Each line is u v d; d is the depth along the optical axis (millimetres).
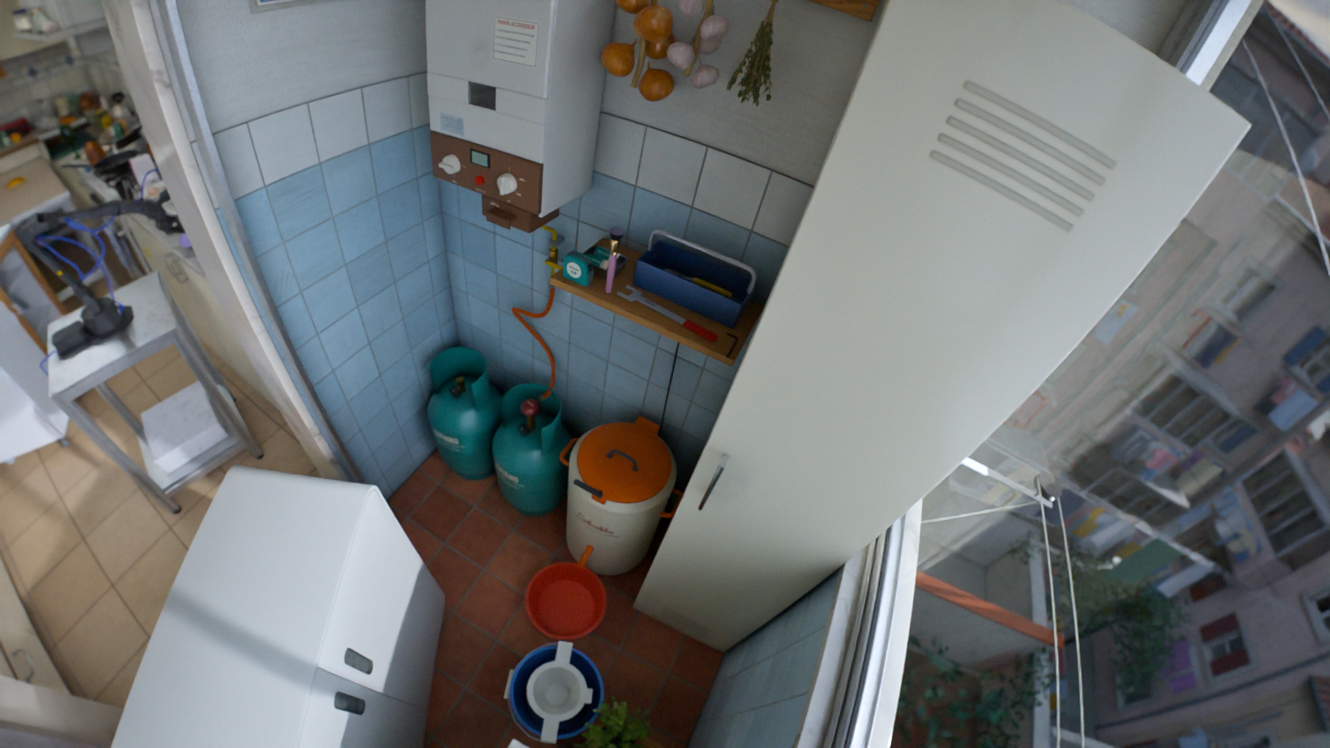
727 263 1096
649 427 1510
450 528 1729
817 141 841
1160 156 318
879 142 446
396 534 1061
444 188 1303
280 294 950
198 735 494
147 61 456
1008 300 485
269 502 809
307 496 845
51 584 1012
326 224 993
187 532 1370
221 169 647
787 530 948
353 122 921
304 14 672
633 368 1461
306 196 902
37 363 1212
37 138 1618
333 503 853
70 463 1324
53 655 877
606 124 985
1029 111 359
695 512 1045
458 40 748
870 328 592
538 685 1238
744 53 785
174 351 1888
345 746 709
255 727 540
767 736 845
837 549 921
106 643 996
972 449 634
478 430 1636
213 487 1526
